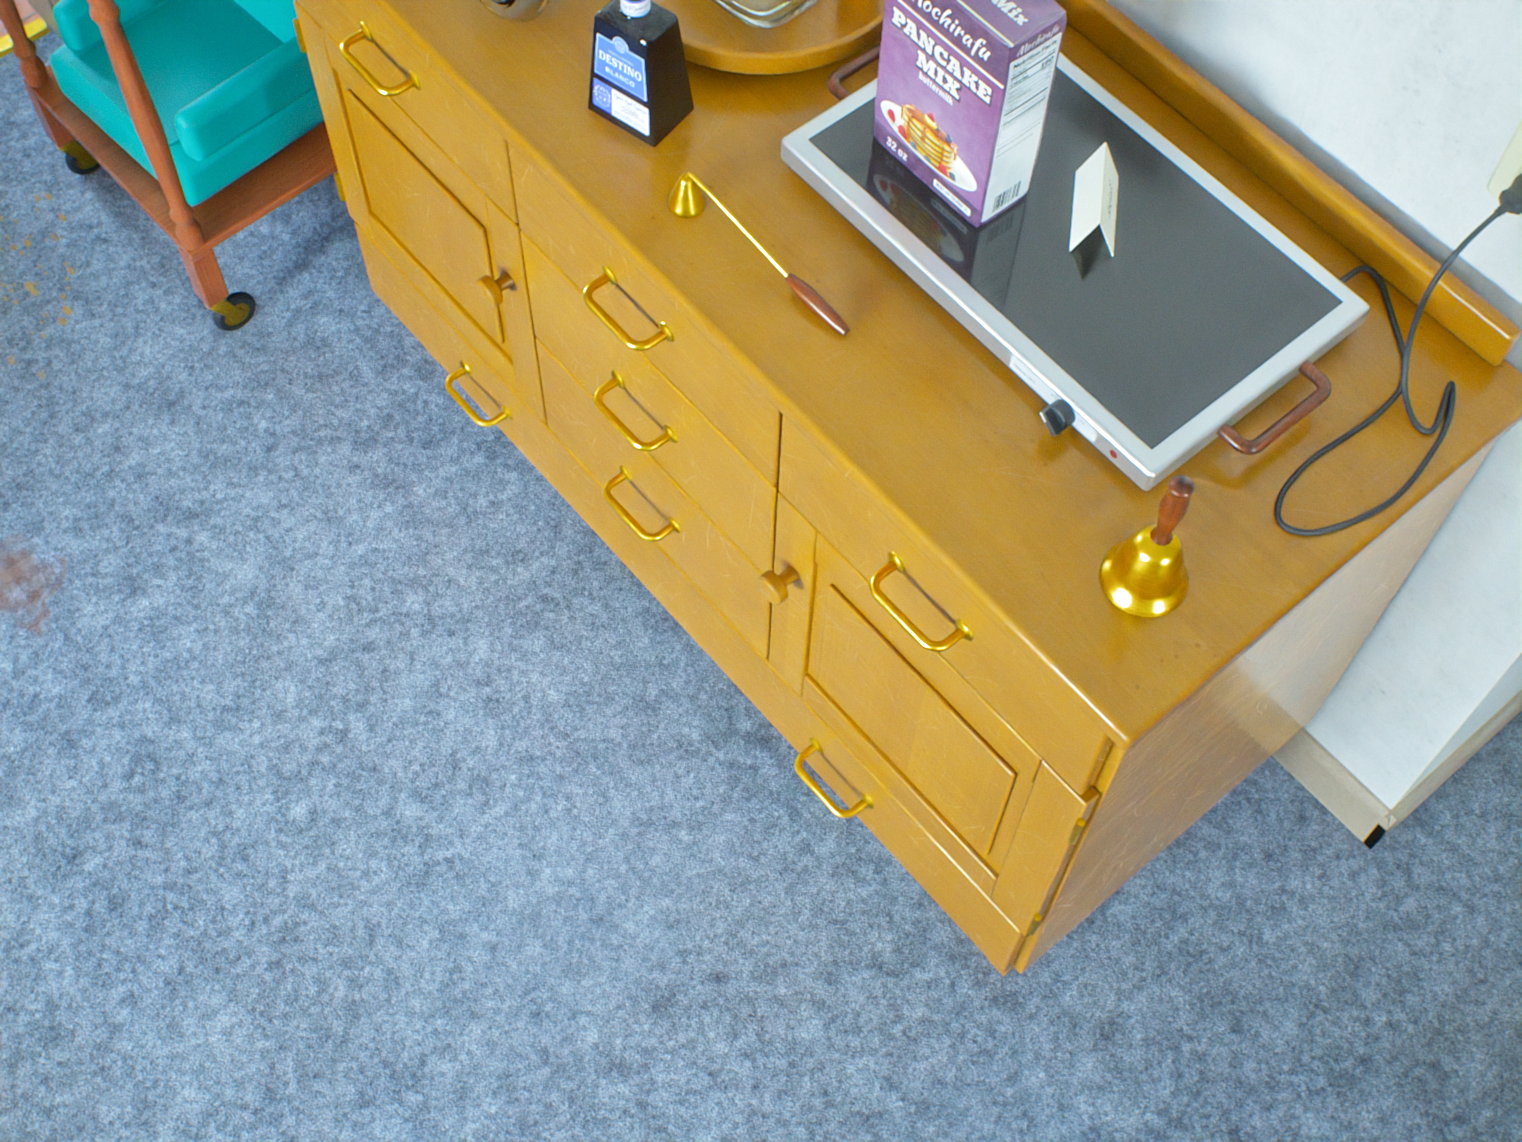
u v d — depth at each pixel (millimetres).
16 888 2226
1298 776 2325
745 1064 2144
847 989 2189
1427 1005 2196
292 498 2498
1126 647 1473
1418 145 1584
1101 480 1548
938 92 1545
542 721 2348
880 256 1657
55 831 2262
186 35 2513
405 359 2612
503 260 1979
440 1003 2170
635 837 2275
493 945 2205
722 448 1790
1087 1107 2129
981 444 1563
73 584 2427
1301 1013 2188
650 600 2435
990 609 1493
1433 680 2008
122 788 2291
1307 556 1517
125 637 2392
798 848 2273
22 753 2310
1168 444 1519
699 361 1709
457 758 2321
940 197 1638
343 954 2196
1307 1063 2159
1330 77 1619
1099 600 1493
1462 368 1612
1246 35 1670
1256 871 2272
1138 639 1477
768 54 1718
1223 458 1562
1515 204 1487
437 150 1945
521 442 2322
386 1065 2134
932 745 1806
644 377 1846
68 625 2398
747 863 2262
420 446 2543
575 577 2449
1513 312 1608
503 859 2258
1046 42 1465
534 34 1778
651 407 1880
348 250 2704
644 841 2273
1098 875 1918
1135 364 1556
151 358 2603
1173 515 1399
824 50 1725
